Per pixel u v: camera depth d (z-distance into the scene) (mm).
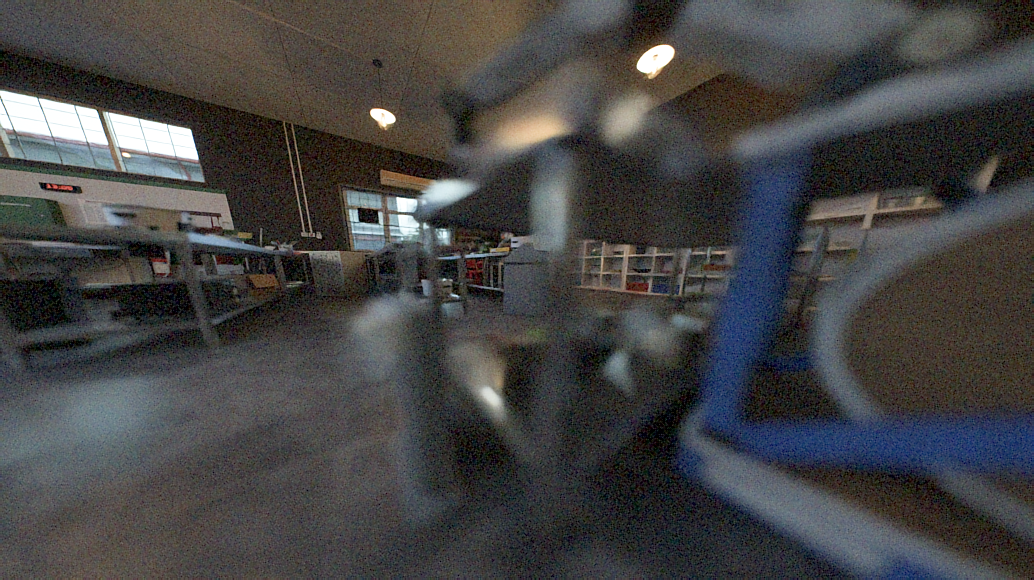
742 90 2685
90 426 621
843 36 361
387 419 648
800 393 575
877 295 290
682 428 455
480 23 2230
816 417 484
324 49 2497
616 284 4249
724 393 389
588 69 184
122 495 434
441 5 2075
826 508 306
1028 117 252
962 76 218
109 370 954
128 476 473
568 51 463
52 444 558
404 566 331
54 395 770
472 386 543
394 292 2327
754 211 335
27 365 952
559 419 297
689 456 428
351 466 496
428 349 361
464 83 494
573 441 372
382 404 719
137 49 2496
